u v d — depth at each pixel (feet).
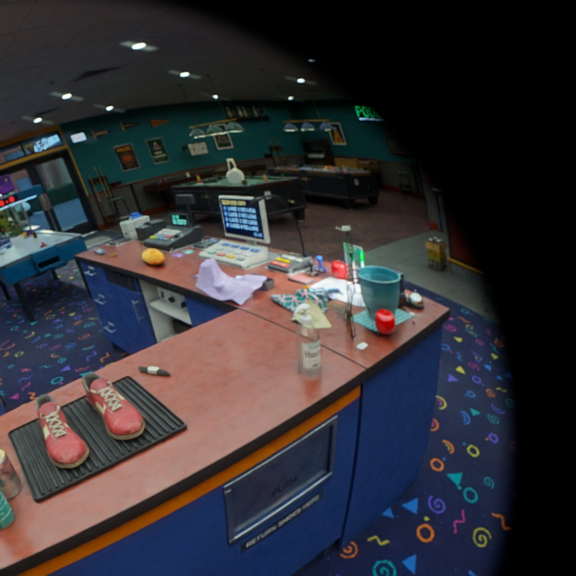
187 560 3.694
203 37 7.775
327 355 3.499
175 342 4.718
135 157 27.278
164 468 3.199
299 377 3.414
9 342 15.615
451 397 5.575
